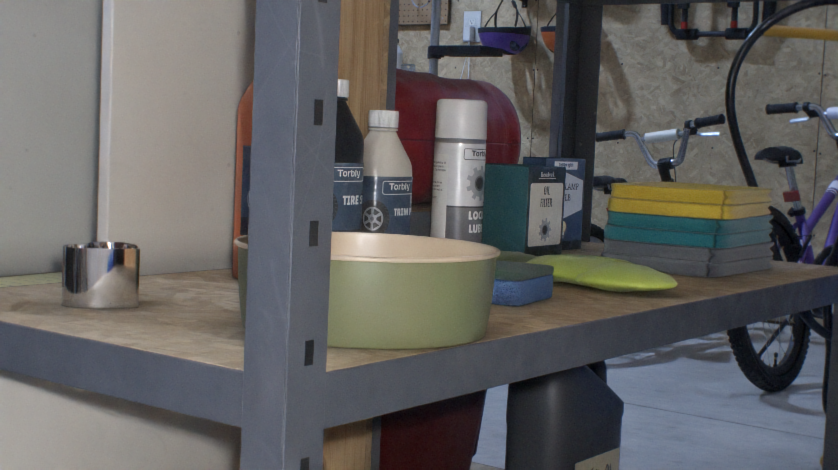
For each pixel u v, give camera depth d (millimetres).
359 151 1370
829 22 4577
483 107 1566
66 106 1665
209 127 1379
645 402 3216
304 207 792
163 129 1326
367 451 1646
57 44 1645
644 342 1196
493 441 2735
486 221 1656
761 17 4727
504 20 5397
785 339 4380
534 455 1739
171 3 1321
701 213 1518
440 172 1568
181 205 1356
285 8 782
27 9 1604
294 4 777
